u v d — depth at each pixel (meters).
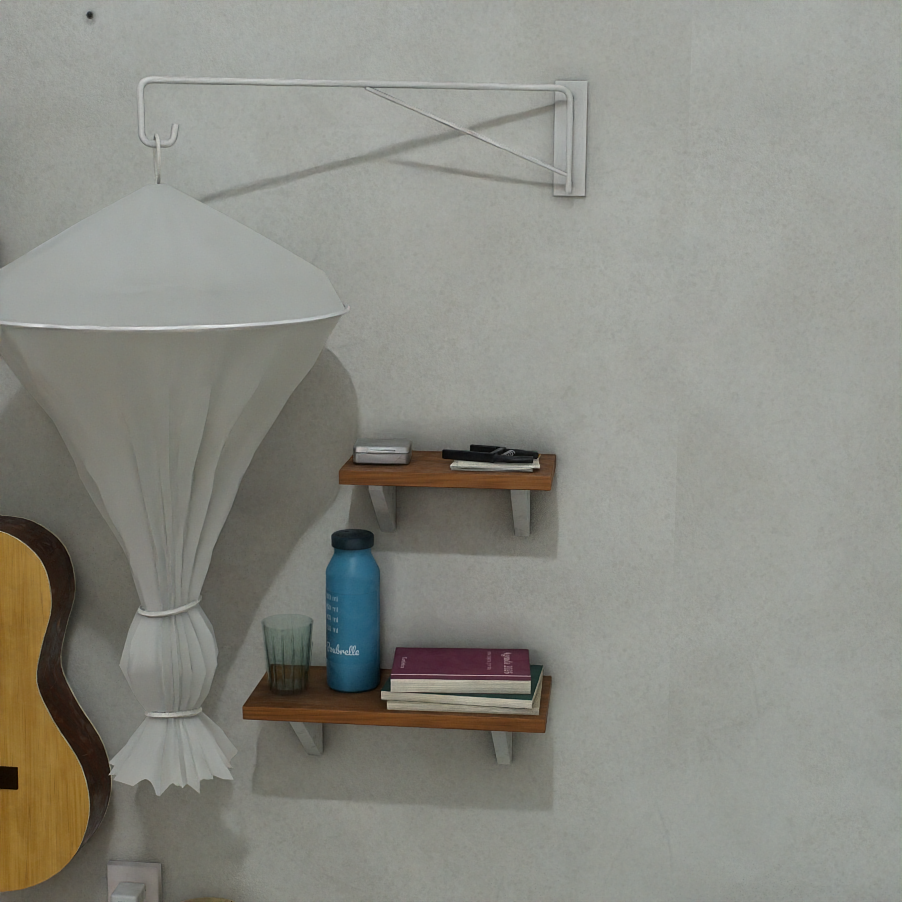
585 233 1.958
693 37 1.899
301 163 1.980
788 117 1.904
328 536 2.070
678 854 2.101
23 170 2.021
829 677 2.032
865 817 2.063
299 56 1.955
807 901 2.094
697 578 2.026
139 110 1.727
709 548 2.017
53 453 2.090
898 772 2.046
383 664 2.096
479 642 2.075
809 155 1.910
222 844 2.172
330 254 1.998
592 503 2.023
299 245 2.000
